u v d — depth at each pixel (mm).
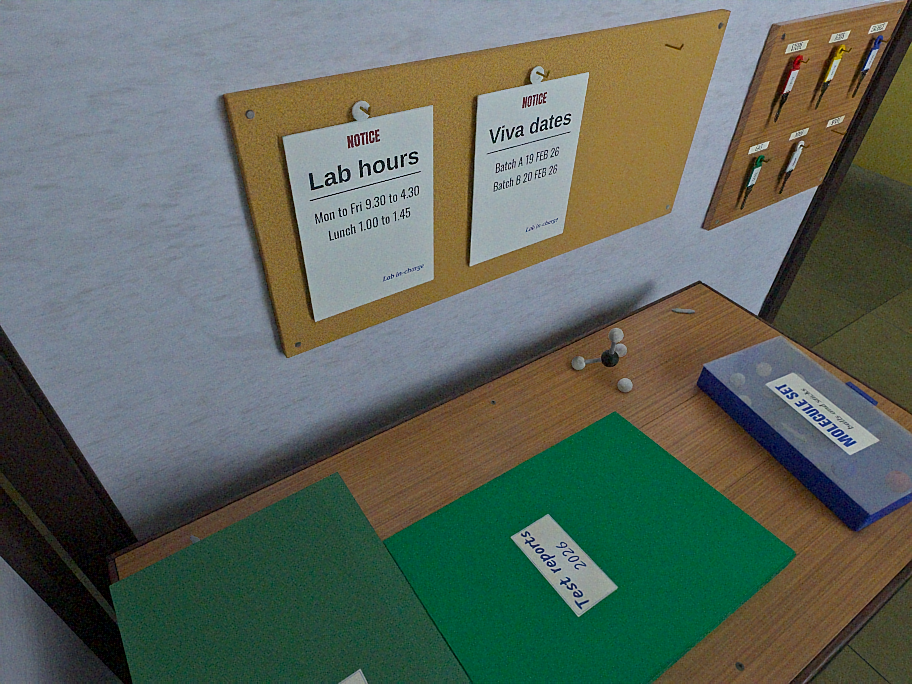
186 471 670
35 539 560
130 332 536
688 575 556
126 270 502
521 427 717
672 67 717
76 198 450
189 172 485
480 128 599
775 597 564
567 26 613
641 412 740
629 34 648
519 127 627
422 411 733
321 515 547
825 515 633
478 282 744
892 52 1000
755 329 869
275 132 492
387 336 728
